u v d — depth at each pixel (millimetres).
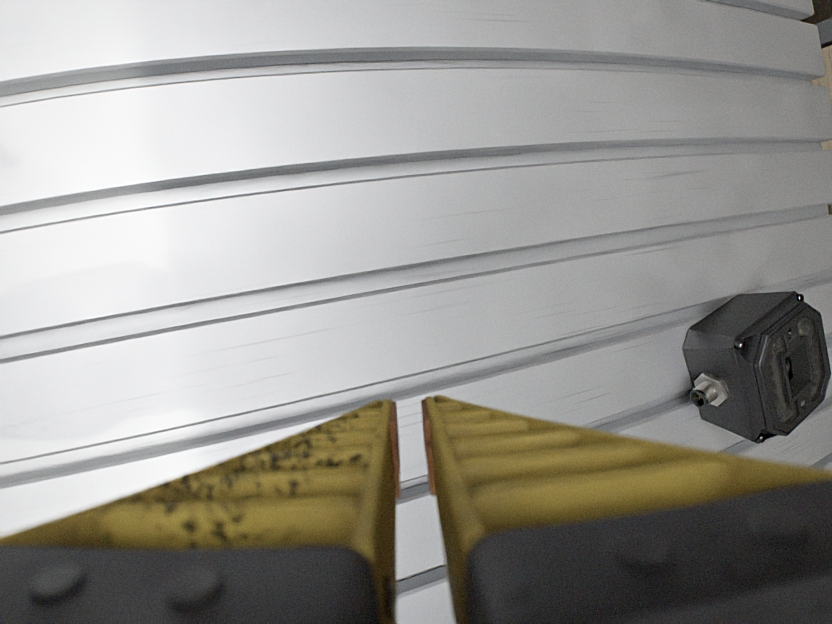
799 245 305
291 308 199
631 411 275
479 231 224
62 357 170
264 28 188
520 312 233
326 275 202
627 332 271
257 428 200
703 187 270
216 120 184
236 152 188
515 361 247
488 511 51
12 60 157
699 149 284
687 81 263
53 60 162
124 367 178
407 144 211
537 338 237
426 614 226
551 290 238
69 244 169
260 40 188
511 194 228
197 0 178
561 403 244
